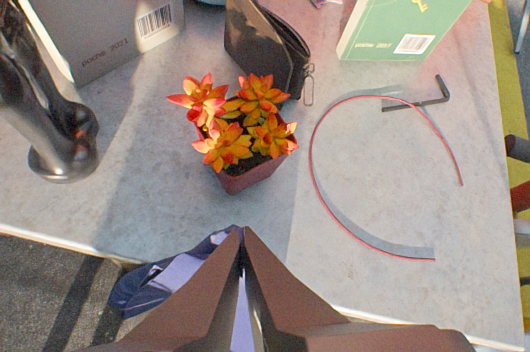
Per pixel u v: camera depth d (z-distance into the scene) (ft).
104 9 0.769
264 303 0.259
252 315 0.323
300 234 0.866
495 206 1.073
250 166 0.770
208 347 0.222
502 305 0.931
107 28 0.812
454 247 0.969
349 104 1.091
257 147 0.676
